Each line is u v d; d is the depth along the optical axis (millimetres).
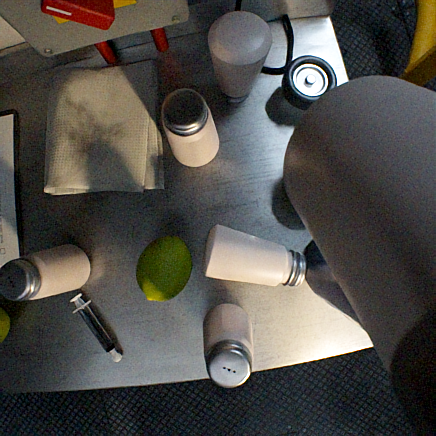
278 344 325
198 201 333
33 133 345
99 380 332
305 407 1172
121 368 331
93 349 333
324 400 1169
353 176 53
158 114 335
